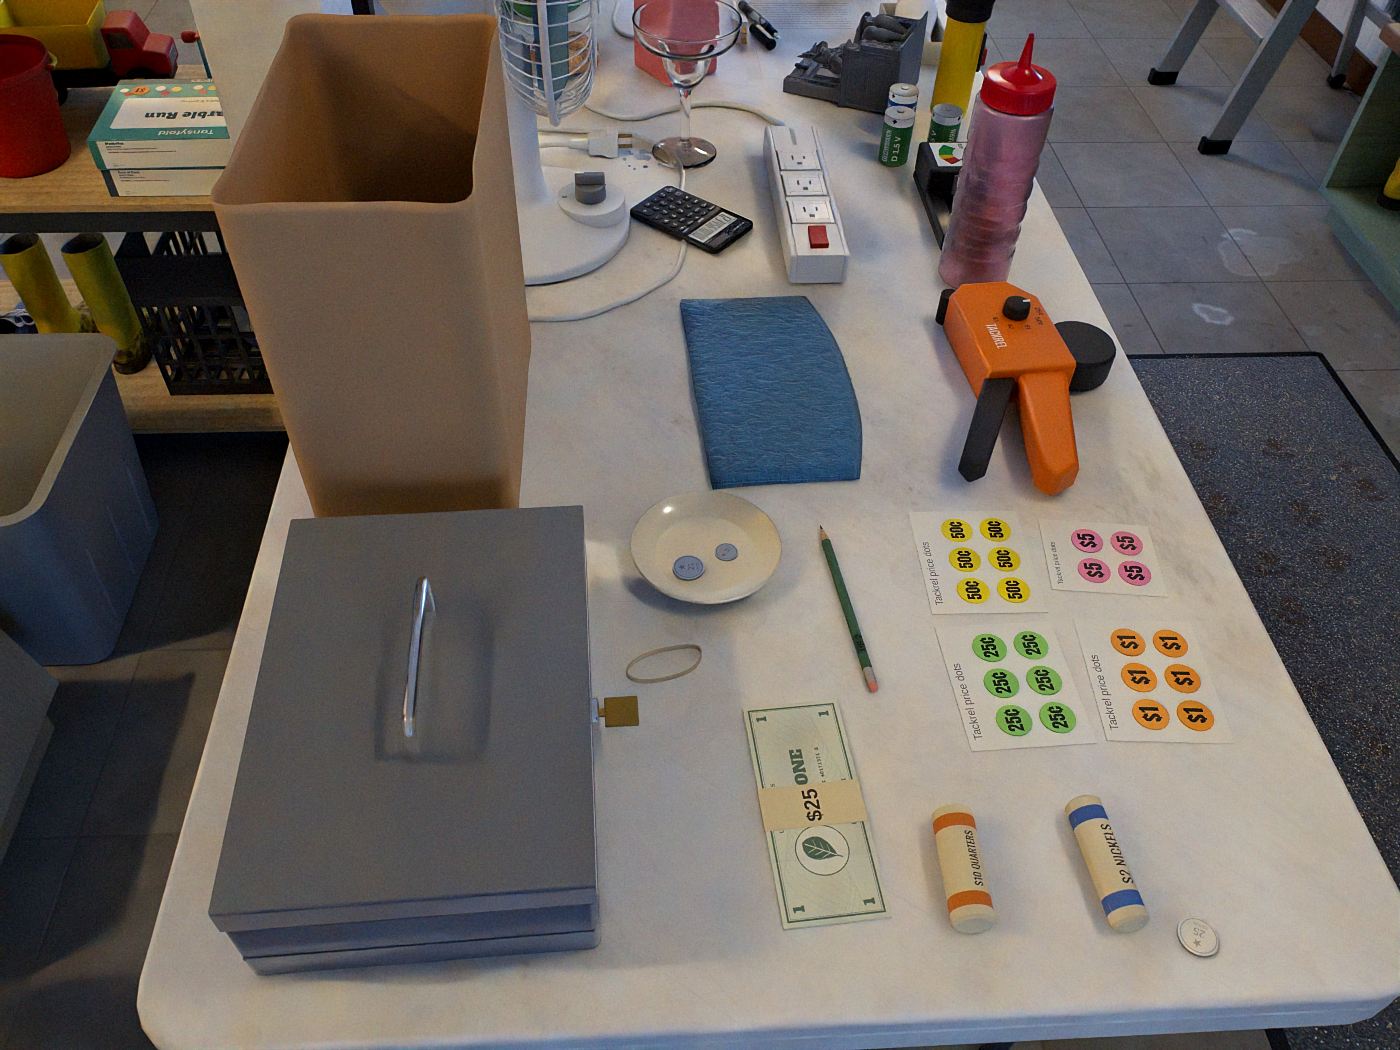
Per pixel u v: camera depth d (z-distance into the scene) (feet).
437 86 2.802
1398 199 7.994
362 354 2.362
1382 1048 4.360
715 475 2.998
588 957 2.125
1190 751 2.469
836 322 3.509
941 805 2.363
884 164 4.178
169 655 5.521
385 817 2.006
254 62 4.065
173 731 5.226
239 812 2.006
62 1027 4.315
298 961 2.048
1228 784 2.414
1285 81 10.155
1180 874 2.270
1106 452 3.128
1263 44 8.609
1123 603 2.754
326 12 3.987
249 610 2.673
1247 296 7.836
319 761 2.081
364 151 2.922
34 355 5.406
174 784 5.038
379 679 2.209
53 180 5.289
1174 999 2.099
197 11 3.923
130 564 5.676
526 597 2.361
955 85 4.325
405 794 2.038
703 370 3.297
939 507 2.965
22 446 5.770
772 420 3.153
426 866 1.945
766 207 3.960
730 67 4.705
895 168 4.167
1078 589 2.777
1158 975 2.128
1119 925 2.147
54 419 5.667
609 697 2.383
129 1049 4.267
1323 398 7.059
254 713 2.149
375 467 2.605
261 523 6.138
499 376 2.547
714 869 2.252
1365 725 5.382
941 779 2.406
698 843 2.290
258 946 1.986
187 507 6.207
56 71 5.722
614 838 2.293
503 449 2.608
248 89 4.137
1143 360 7.279
